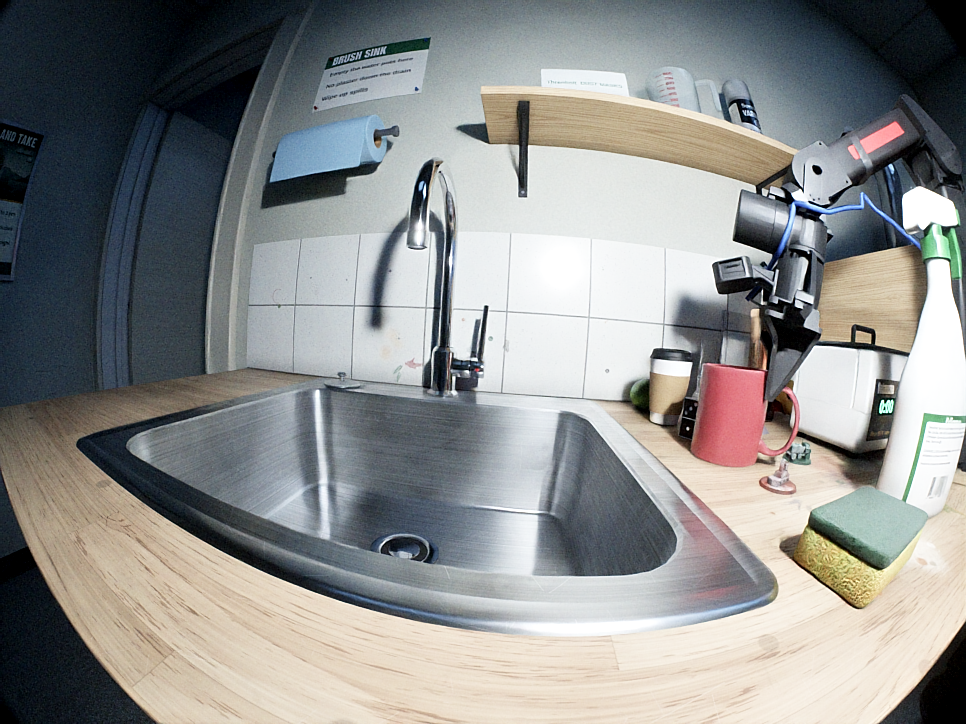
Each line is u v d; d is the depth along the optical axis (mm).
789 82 443
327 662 76
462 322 622
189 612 75
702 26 475
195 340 1405
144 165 884
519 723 59
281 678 63
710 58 489
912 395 90
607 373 590
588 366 595
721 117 510
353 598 110
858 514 83
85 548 71
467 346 623
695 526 163
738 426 251
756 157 414
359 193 642
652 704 57
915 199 70
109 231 811
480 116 595
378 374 652
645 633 91
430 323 630
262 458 413
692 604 98
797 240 217
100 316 839
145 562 87
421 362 637
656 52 516
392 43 604
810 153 184
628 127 463
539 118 487
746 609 86
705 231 548
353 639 90
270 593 103
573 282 588
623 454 303
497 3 558
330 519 430
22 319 464
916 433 82
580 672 78
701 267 548
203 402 369
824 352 277
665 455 301
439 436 521
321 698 60
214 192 1360
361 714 58
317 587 112
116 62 497
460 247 612
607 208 576
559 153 580
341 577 120
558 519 473
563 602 115
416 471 526
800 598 77
